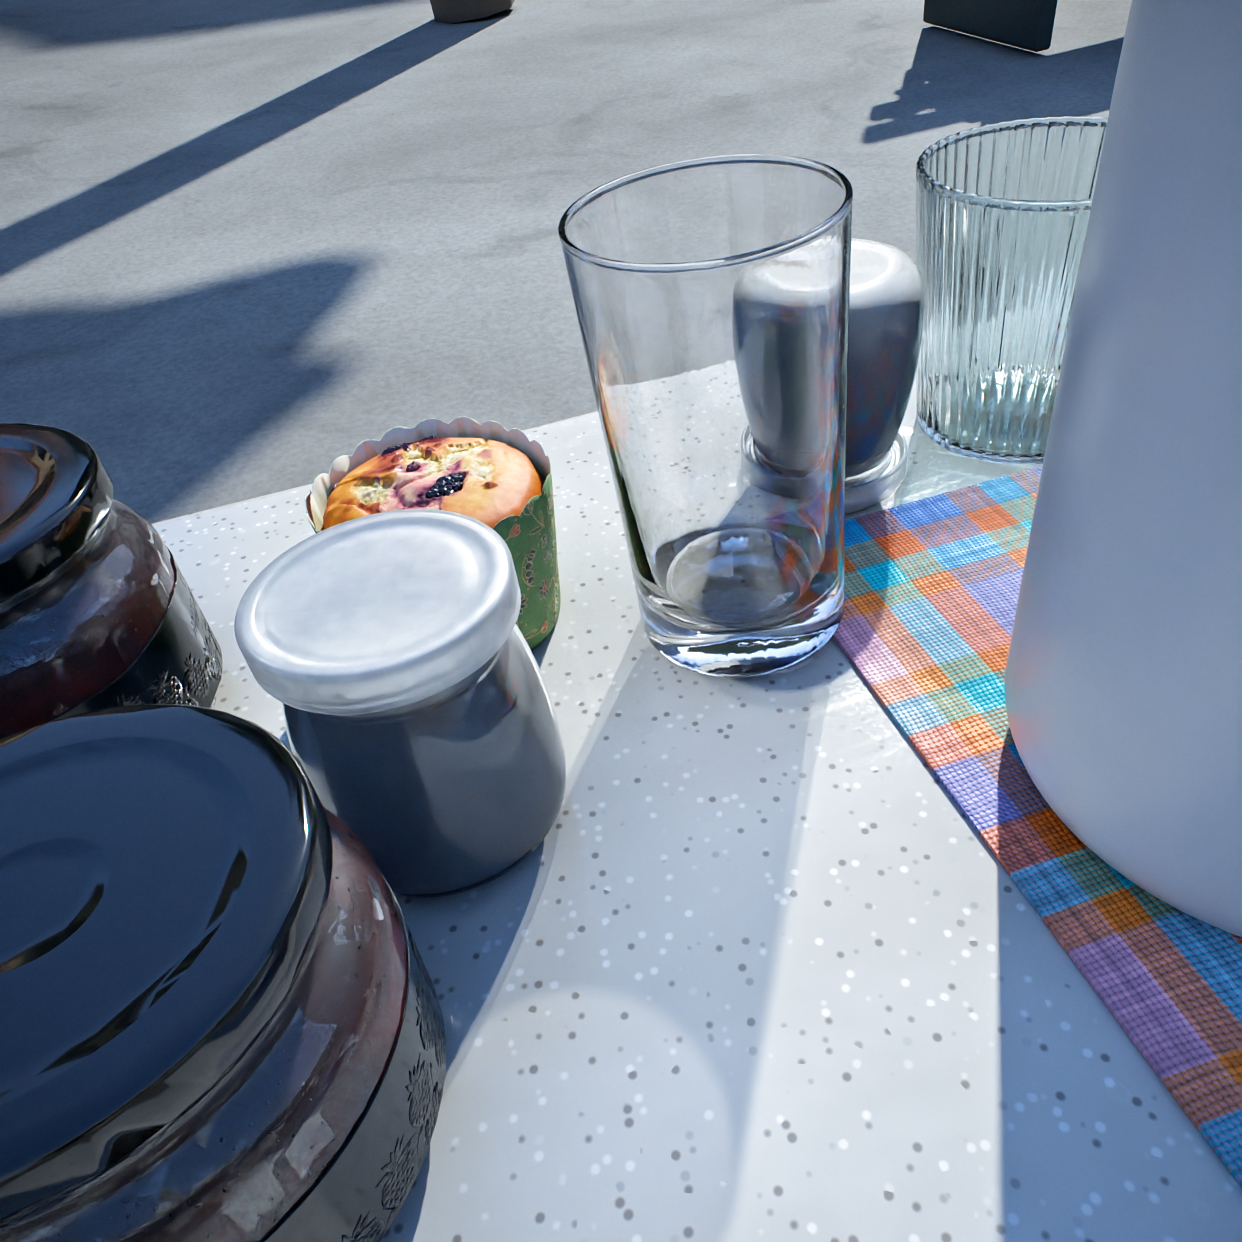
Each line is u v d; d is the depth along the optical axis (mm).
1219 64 137
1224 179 141
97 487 254
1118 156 164
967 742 263
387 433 316
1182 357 156
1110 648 194
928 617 302
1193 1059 198
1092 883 228
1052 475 204
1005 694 253
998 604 303
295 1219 157
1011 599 305
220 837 161
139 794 170
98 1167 131
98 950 147
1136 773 201
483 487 285
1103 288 173
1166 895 213
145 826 164
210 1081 139
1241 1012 204
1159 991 208
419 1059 185
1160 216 153
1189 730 186
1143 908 223
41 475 257
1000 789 251
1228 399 152
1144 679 189
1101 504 184
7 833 166
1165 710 188
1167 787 196
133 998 141
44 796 172
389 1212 179
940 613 303
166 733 179
